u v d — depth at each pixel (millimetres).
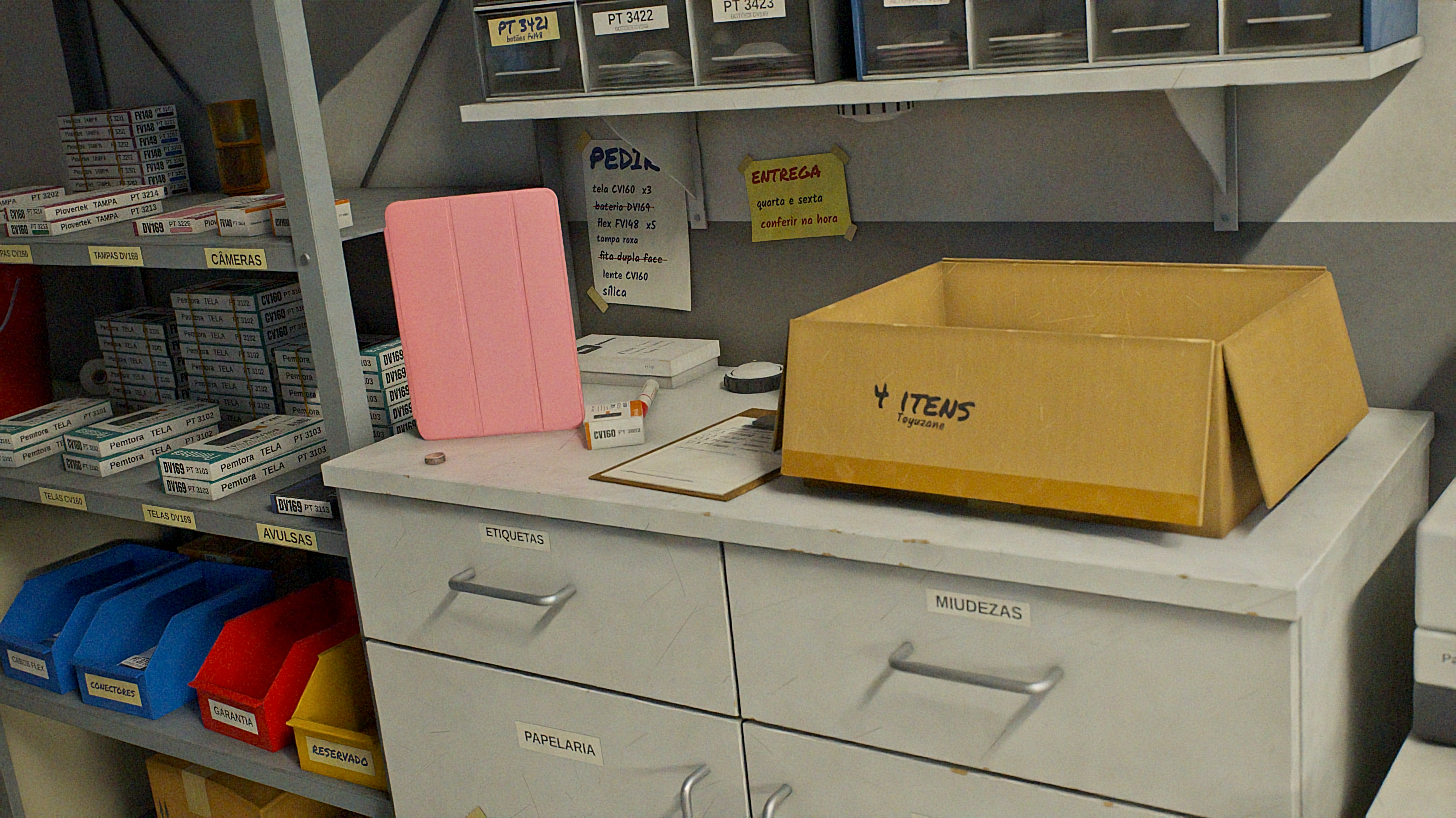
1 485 2111
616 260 1922
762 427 1586
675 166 1789
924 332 1281
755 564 1359
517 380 1654
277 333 2180
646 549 1426
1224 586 1109
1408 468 1355
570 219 1950
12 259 1947
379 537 1633
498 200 1604
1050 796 1254
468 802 1670
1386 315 1436
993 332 1244
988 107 1599
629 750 1510
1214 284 1406
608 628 1481
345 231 1700
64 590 2362
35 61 2478
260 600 2242
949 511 1301
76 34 2381
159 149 2249
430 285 1631
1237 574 1114
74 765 2478
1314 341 1283
